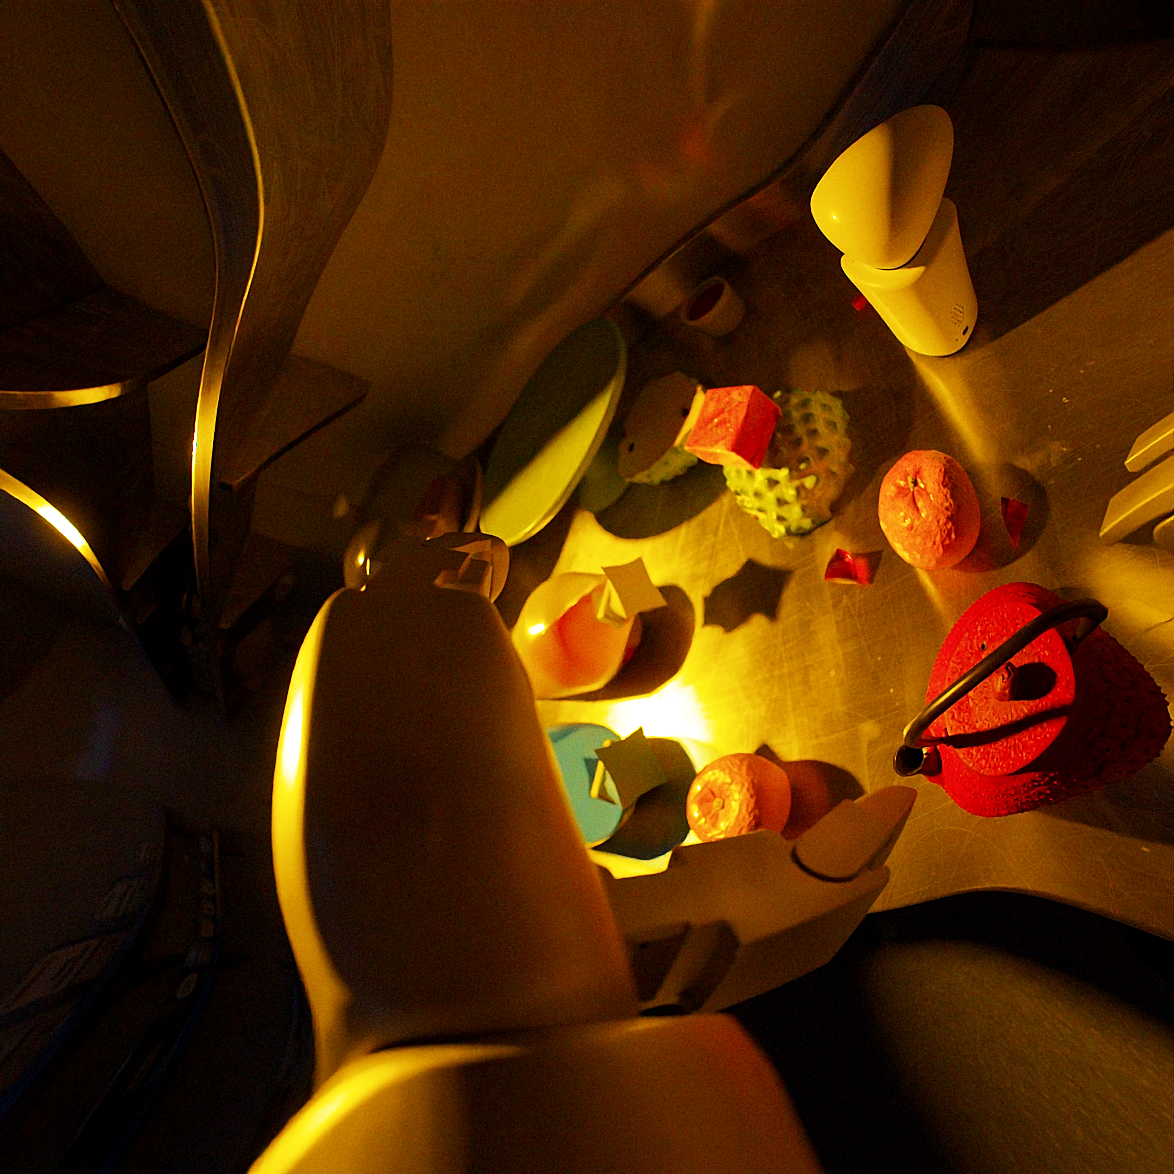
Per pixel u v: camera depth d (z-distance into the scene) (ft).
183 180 1.315
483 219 1.640
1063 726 0.413
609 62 1.040
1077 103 0.766
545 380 1.980
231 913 6.272
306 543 3.984
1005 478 0.719
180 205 1.370
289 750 0.176
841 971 2.861
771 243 1.527
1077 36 1.086
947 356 0.859
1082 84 0.775
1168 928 0.437
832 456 1.072
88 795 5.460
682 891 0.227
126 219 1.428
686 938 0.206
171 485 3.109
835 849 0.261
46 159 1.357
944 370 0.873
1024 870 0.509
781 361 1.373
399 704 0.191
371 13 0.928
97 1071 4.974
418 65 1.066
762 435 1.097
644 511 1.746
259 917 6.641
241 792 7.497
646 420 1.573
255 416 2.010
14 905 4.939
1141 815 0.454
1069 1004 1.868
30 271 1.426
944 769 0.629
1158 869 0.443
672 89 1.076
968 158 0.882
